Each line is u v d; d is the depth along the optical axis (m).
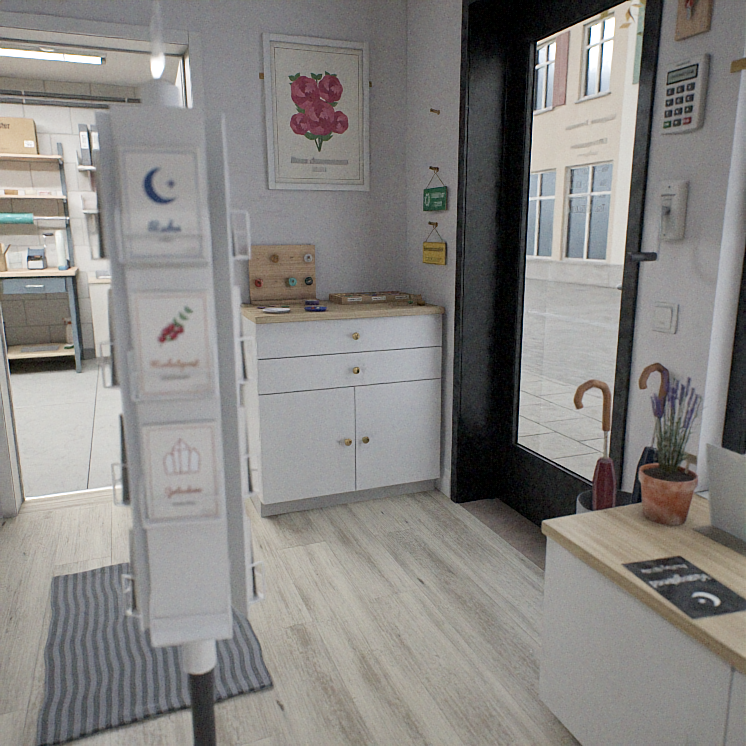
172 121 0.999
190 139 1.009
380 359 2.914
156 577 1.147
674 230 1.717
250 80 2.947
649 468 1.649
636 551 1.447
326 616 2.174
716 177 1.625
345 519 2.897
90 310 6.504
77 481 3.361
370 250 3.306
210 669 1.263
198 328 1.053
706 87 1.626
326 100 3.070
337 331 2.816
